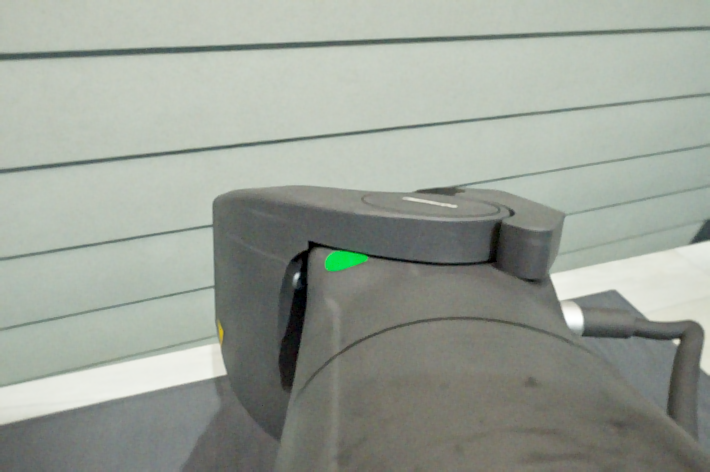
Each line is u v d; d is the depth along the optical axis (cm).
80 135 45.4
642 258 69.4
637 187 87.5
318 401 6.2
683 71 71.4
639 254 105.8
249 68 47.5
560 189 79.5
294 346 13.5
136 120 46.5
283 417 13.2
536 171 73.6
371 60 51.8
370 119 56.2
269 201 12.1
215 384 47.7
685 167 89.4
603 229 93.0
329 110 53.5
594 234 92.9
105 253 55.3
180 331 67.8
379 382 5.5
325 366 7.0
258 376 13.8
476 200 12.6
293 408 7.2
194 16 42.4
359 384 5.7
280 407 13.2
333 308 9.0
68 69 41.8
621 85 68.3
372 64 52.1
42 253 52.5
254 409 14.3
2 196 46.7
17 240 49.9
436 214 10.0
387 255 10.0
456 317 6.5
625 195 87.6
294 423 6.5
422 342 6.0
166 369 48.9
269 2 43.9
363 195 12.4
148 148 48.6
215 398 46.4
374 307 7.7
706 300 62.4
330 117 54.1
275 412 13.5
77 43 40.3
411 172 64.3
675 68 70.3
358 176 61.4
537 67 60.7
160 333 66.7
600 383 5.1
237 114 49.9
